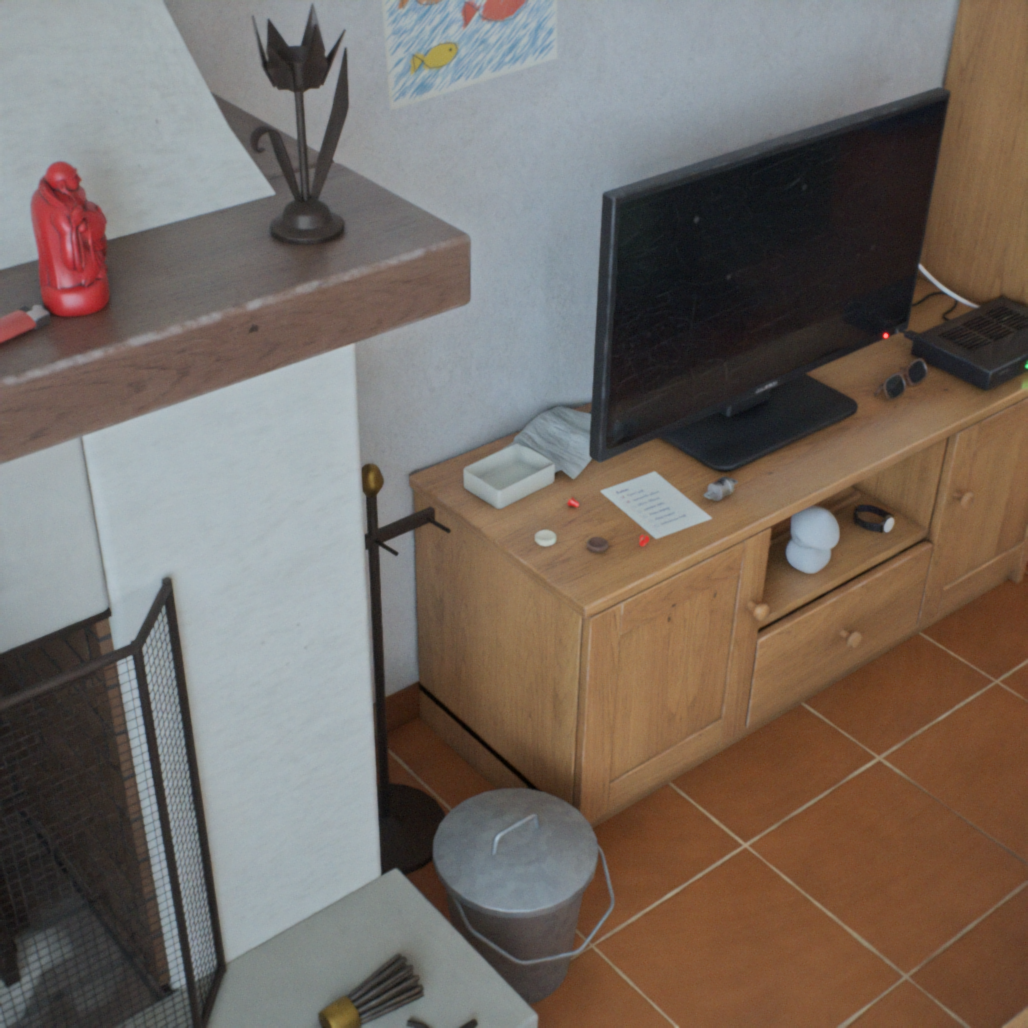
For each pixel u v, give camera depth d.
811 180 2.339
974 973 2.271
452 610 2.471
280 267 1.362
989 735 2.698
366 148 2.088
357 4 1.974
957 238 2.934
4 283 1.327
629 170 2.432
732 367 2.430
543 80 2.233
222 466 1.534
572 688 2.260
